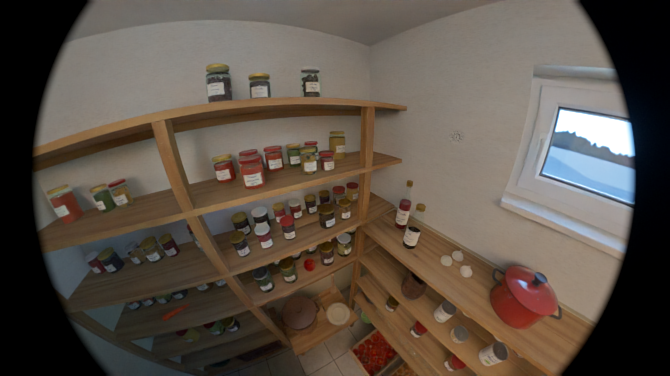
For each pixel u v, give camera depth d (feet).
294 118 2.414
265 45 1.765
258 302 2.070
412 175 2.617
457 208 1.964
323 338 3.139
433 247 2.060
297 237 2.324
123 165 1.189
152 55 1.028
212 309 1.783
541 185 1.093
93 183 0.938
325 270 2.787
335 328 3.411
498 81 1.136
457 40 1.340
